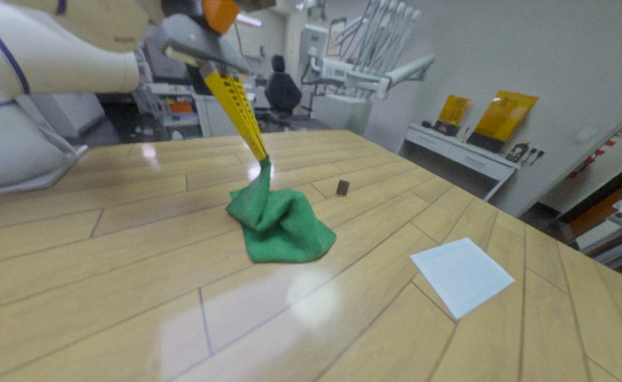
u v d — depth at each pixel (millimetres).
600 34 964
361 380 131
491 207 444
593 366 156
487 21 1385
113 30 201
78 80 265
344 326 165
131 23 204
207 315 152
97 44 210
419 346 158
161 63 2814
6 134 210
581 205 2025
